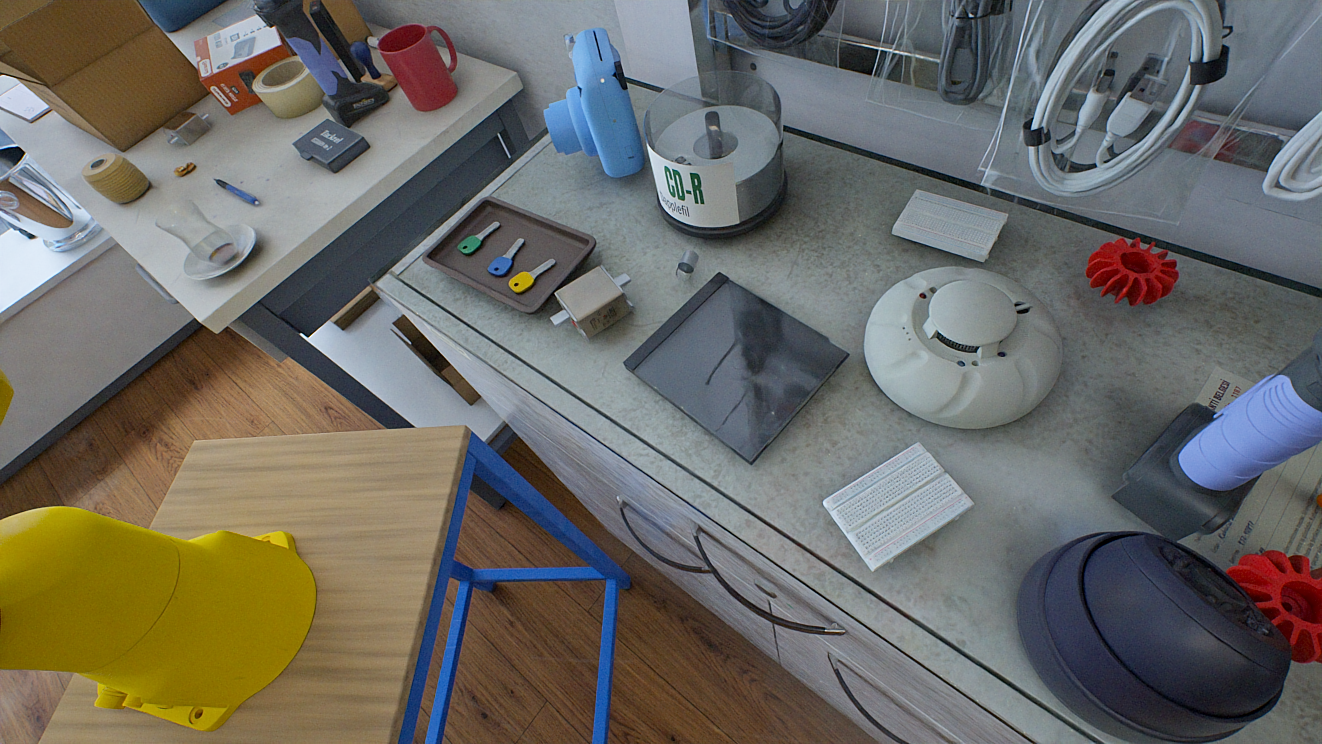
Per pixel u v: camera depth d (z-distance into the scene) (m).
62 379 1.836
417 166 0.891
